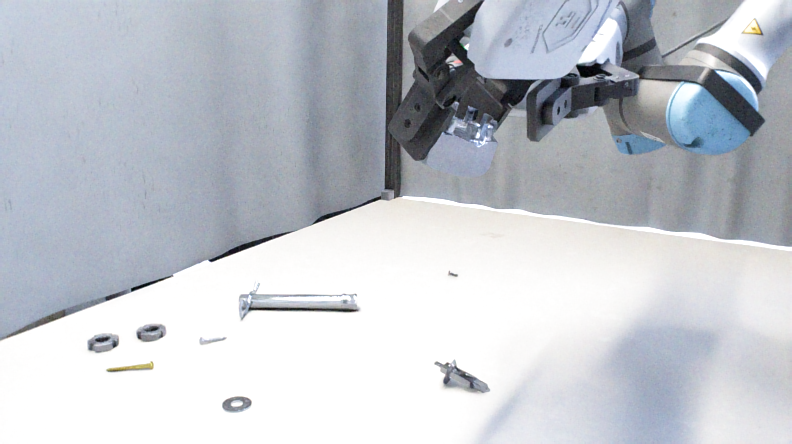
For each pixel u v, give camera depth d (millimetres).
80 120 710
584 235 1058
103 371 596
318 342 662
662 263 927
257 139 968
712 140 509
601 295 802
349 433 508
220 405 544
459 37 384
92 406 538
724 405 558
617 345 668
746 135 511
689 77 510
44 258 700
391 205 1231
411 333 687
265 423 520
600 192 1118
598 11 378
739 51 513
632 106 586
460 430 515
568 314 743
